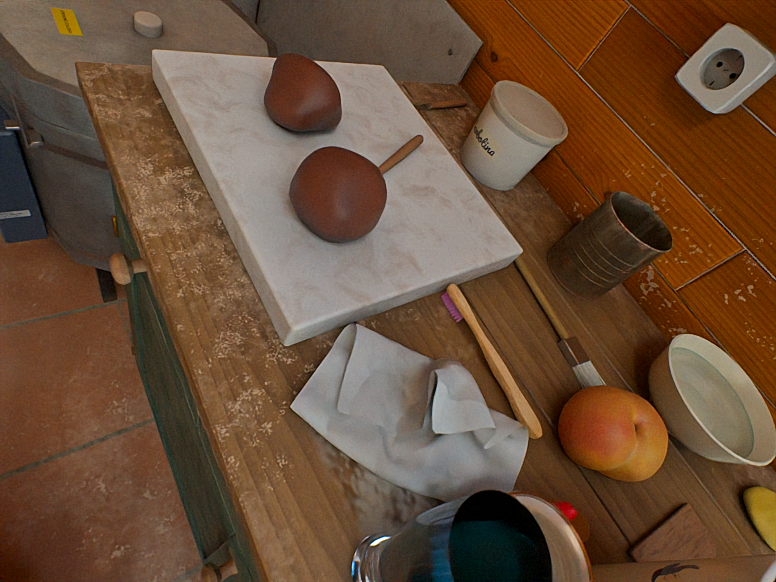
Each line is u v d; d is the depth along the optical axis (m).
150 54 0.730
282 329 0.340
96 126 0.410
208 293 0.350
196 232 0.376
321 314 0.341
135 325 0.755
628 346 0.539
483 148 0.574
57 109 0.638
